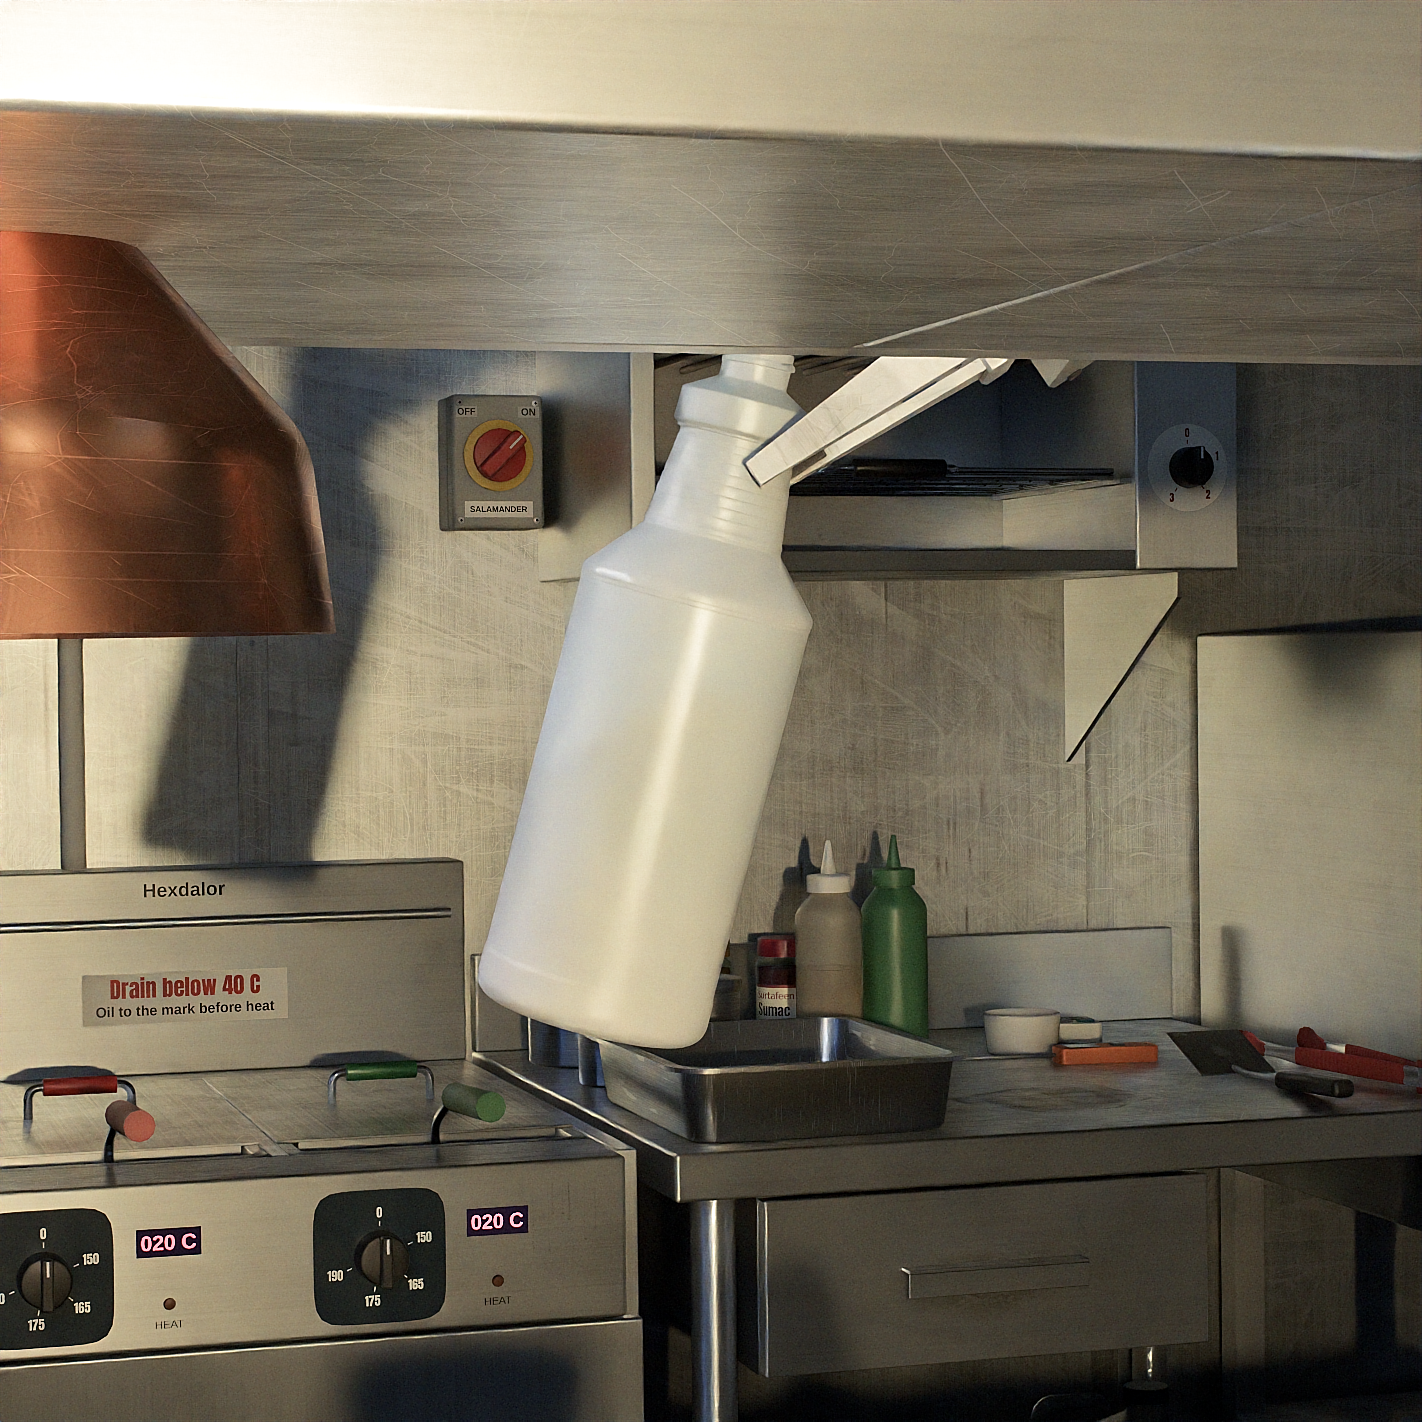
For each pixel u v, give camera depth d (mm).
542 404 3287
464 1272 2546
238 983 3151
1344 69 564
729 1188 2599
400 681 3274
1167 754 3526
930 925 3446
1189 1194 2725
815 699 3405
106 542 606
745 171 569
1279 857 3343
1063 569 3101
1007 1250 2676
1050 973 3459
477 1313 2549
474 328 831
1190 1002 3537
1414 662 3069
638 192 593
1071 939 3465
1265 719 3368
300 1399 2519
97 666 3184
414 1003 3203
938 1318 2659
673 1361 3368
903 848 3436
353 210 612
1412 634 3072
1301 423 3568
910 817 3438
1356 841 3185
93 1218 2459
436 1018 3210
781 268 712
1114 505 3170
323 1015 3177
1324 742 3245
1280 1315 3574
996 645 3465
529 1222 2561
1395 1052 3117
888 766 3430
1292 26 561
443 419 3251
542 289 746
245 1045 3154
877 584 3424
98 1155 2631
